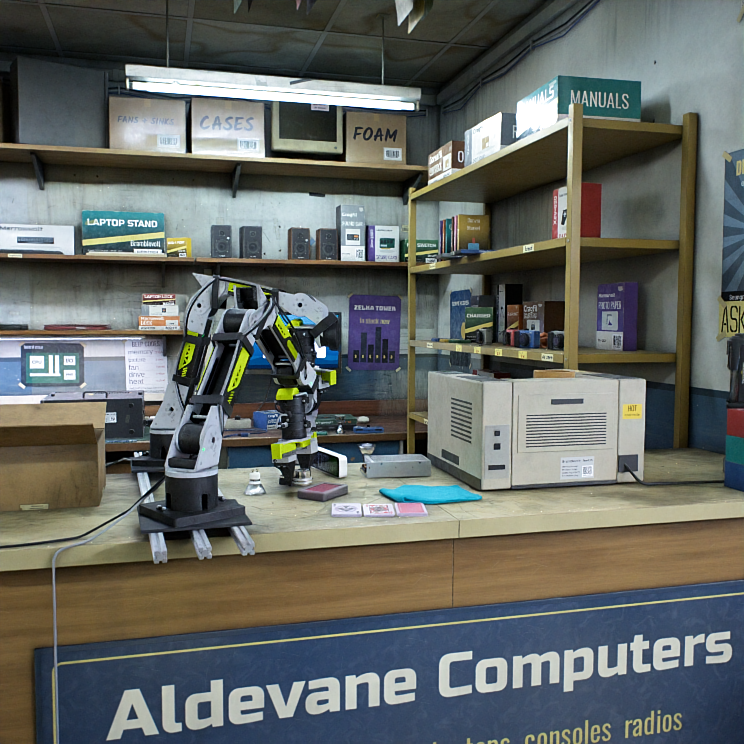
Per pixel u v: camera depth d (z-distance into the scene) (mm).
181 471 1414
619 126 2305
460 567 1549
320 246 4131
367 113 4040
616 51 2752
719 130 2254
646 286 2603
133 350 4139
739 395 1940
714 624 1703
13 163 3935
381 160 4073
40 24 3519
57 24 3519
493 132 2895
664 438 2521
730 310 2218
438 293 4548
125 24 3516
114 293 4099
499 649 1573
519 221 3512
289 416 1769
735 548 1714
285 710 1468
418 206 4491
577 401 1788
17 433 1502
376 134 4058
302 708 1476
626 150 2587
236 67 4116
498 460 1750
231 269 4245
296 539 1429
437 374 2013
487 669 1569
